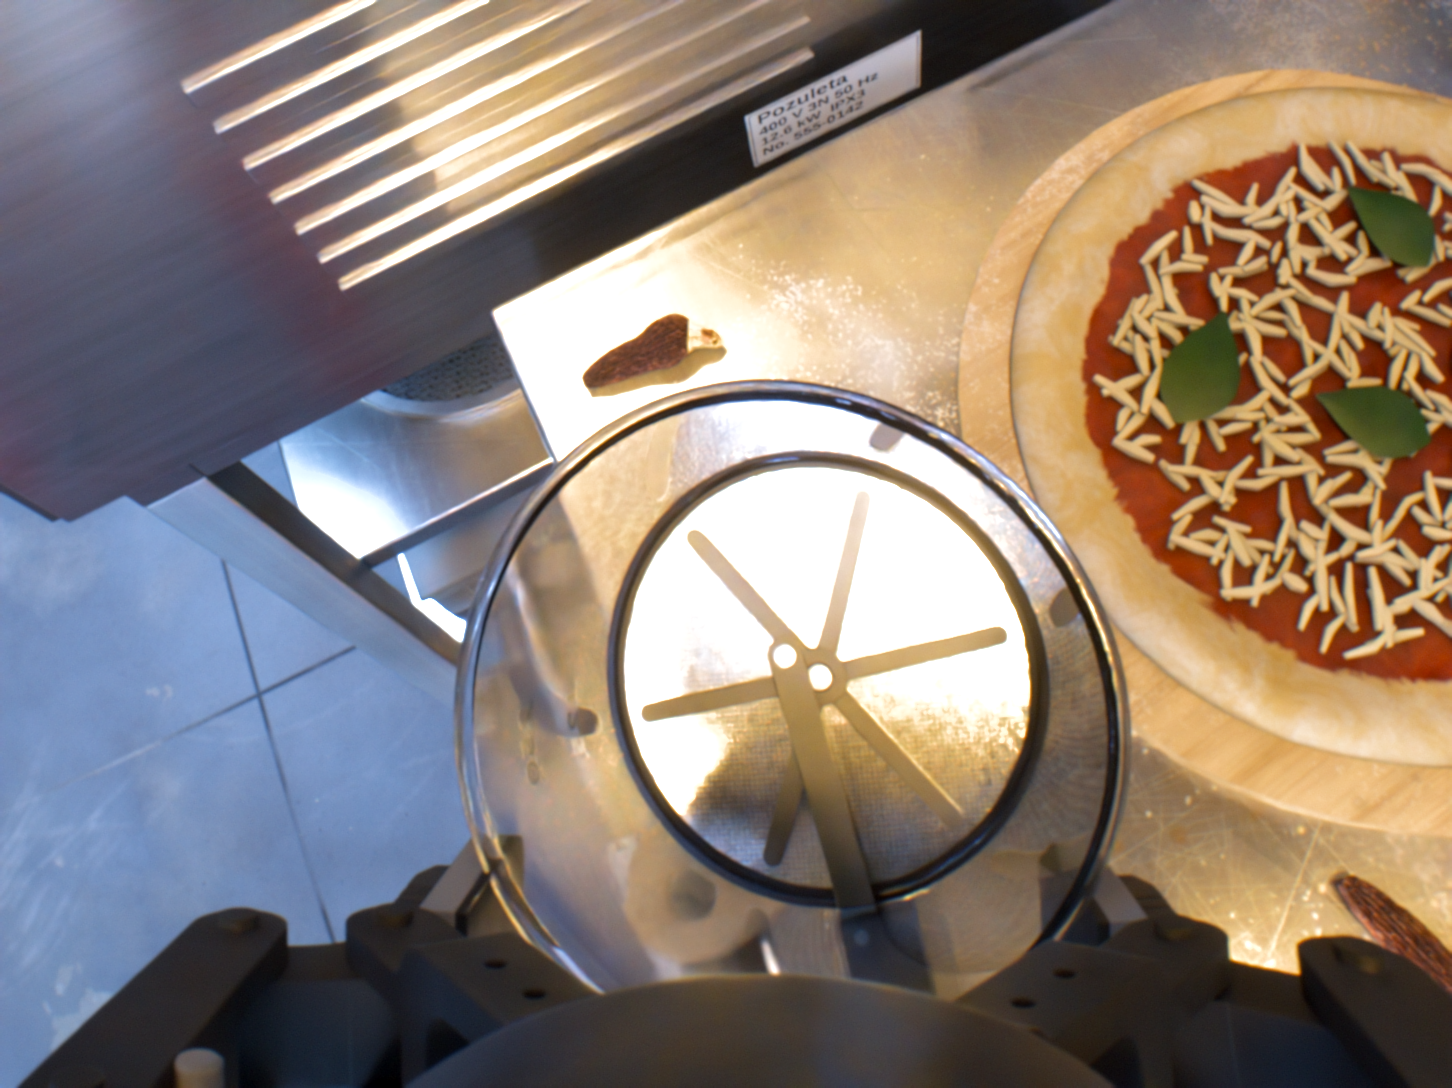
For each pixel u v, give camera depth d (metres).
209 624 1.502
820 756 0.237
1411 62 0.605
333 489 1.049
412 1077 0.137
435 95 0.558
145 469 0.695
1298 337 0.531
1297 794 0.446
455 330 0.735
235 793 1.390
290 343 0.661
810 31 0.632
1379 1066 0.120
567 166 0.642
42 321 0.573
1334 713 0.449
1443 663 0.453
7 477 0.651
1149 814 0.467
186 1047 0.122
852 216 0.631
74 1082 0.110
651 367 0.602
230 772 1.404
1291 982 0.140
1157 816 0.465
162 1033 0.125
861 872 0.229
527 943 0.141
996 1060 0.074
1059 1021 0.114
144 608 1.531
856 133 0.656
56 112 0.488
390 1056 0.151
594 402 0.610
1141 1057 0.122
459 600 1.241
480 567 1.201
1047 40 0.660
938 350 0.586
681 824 0.245
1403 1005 0.127
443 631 1.174
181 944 0.150
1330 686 0.457
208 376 0.654
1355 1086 0.130
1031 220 0.596
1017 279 0.583
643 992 0.084
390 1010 0.153
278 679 1.448
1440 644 0.456
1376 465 0.493
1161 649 0.479
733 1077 0.070
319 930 1.294
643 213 0.702
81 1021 1.285
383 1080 0.151
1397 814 0.434
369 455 1.058
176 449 0.693
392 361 0.733
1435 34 0.609
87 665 1.508
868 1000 0.080
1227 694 0.463
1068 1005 0.117
